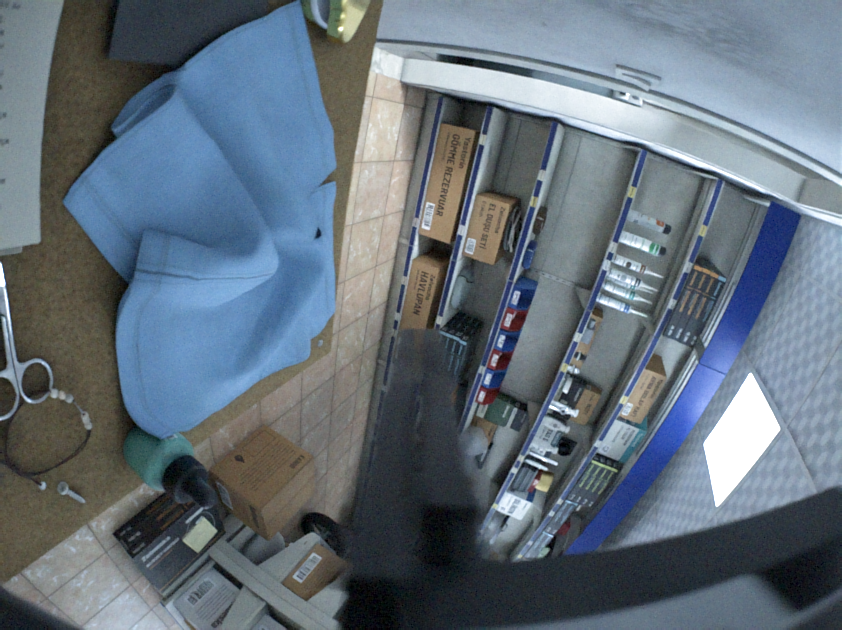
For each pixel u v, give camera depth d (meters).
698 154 1.428
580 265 2.500
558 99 1.625
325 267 0.360
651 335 2.099
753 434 1.501
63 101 0.138
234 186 0.254
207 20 0.180
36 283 0.159
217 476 1.624
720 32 0.283
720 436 1.835
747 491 1.348
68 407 0.197
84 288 0.191
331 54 0.306
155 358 0.259
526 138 2.369
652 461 2.191
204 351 0.305
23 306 0.155
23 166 0.113
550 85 1.616
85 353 0.203
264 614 1.543
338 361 2.510
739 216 1.920
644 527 2.274
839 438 0.889
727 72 0.381
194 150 0.213
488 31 0.609
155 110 0.174
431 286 2.641
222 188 0.251
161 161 0.198
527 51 0.688
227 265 0.246
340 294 2.234
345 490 3.564
